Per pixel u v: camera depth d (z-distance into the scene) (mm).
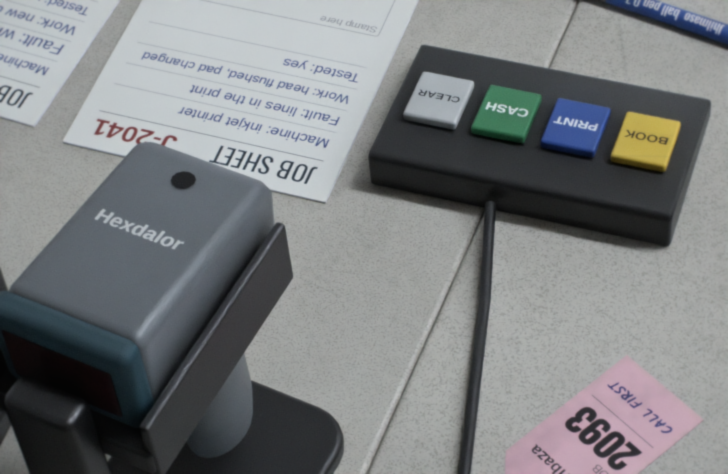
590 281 1029
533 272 1035
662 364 996
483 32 1136
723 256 1032
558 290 1027
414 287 1034
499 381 997
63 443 790
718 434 970
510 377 998
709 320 1009
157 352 790
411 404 993
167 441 806
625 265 1033
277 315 1030
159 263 803
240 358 846
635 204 1026
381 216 1063
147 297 790
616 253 1038
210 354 816
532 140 1060
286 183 1079
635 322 1012
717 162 1068
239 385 920
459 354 1008
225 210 823
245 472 962
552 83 1089
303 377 1007
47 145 1109
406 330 1019
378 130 1098
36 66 1143
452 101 1073
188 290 799
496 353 1007
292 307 1033
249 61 1133
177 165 841
